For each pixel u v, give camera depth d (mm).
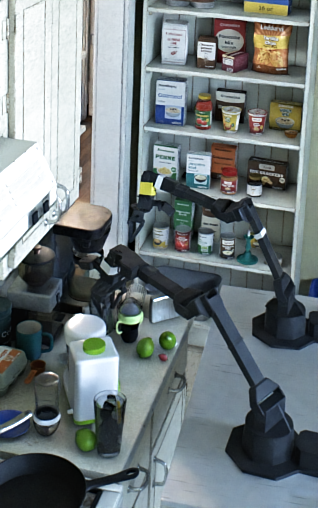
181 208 4534
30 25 2235
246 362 2377
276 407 2350
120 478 2222
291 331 2860
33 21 2251
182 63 4259
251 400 2337
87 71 7947
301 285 4608
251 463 2326
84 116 7589
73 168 2650
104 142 4253
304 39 4290
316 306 3081
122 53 4135
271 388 2372
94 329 2596
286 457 2337
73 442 2439
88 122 7538
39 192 2090
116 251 2623
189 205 4518
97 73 4186
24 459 2297
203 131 4248
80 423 2491
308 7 4252
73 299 3047
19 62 2192
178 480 2270
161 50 4264
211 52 4190
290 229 4514
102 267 2655
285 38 4124
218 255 4411
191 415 2509
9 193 1978
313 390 2639
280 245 4539
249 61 4374
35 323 2818
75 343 2533
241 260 4355
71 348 2517
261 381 2369
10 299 2837
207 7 4171
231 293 3138
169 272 4711
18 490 2243
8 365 2636
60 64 2463
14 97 2190
